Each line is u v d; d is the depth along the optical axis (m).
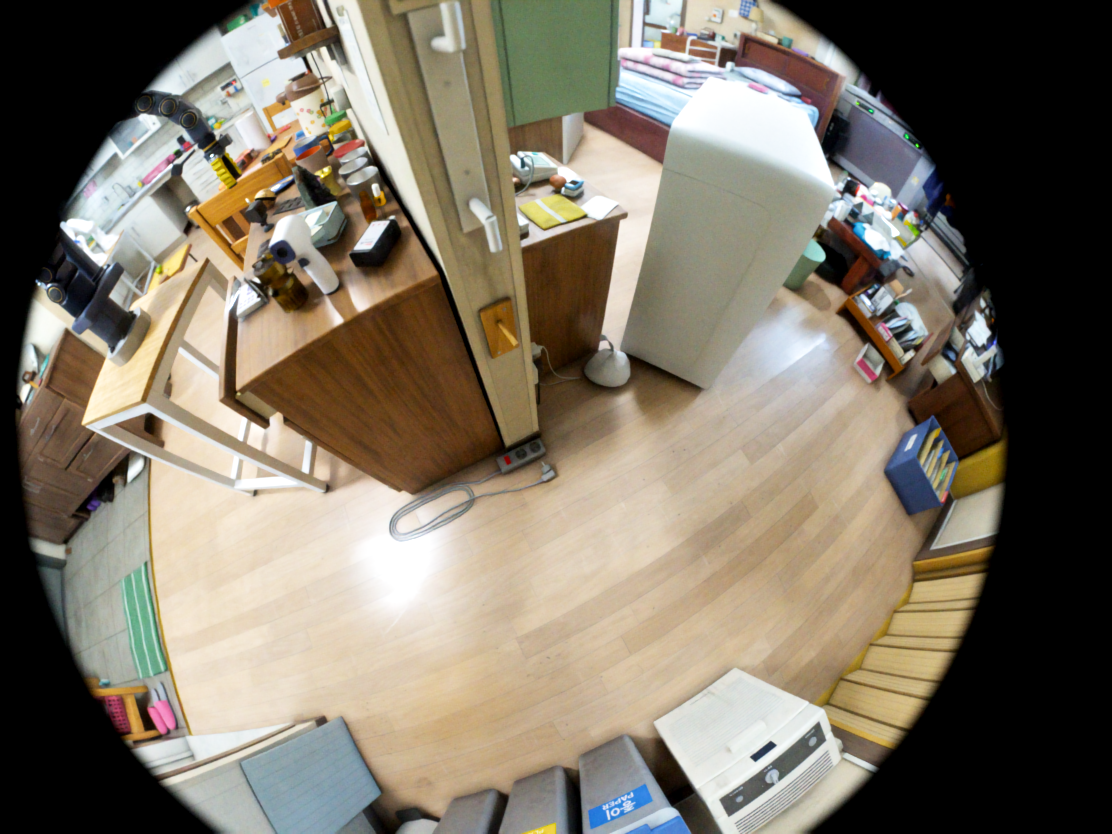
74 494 1.097
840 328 1.261
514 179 0.811
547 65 0.262
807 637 0.816
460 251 0.450
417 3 0.158
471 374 0.750
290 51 0.260
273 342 0.471
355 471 1.241
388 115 0.283
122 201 1.920
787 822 0.325
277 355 0.458
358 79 0.341
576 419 1.227
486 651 0.958
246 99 1.941
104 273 0.444
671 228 0.725
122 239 1.994
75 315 0.378
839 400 1.126
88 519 1.321
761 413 1.153
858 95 1.255
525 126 0.887
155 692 0.866
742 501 1.042
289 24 0.230
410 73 0.223
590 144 2.063
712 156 0.515
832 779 0.351
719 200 0.589
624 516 1.078
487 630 0.984
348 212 0.596
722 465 1.100
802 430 1.103
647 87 1.568
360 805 0.657
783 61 1.488
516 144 0.936
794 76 1.512
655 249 0.806
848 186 1.199
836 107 1.699
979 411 0.623
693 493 1.077
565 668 0.914
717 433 1.146
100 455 1.113
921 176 1.187
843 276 1.320
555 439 1.207
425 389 0.716
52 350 0.743
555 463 1.174
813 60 1.219
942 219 1.416
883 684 0.522
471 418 0.919
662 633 0.919
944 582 0.591
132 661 0.937
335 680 0.941
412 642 0.986
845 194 1.252
